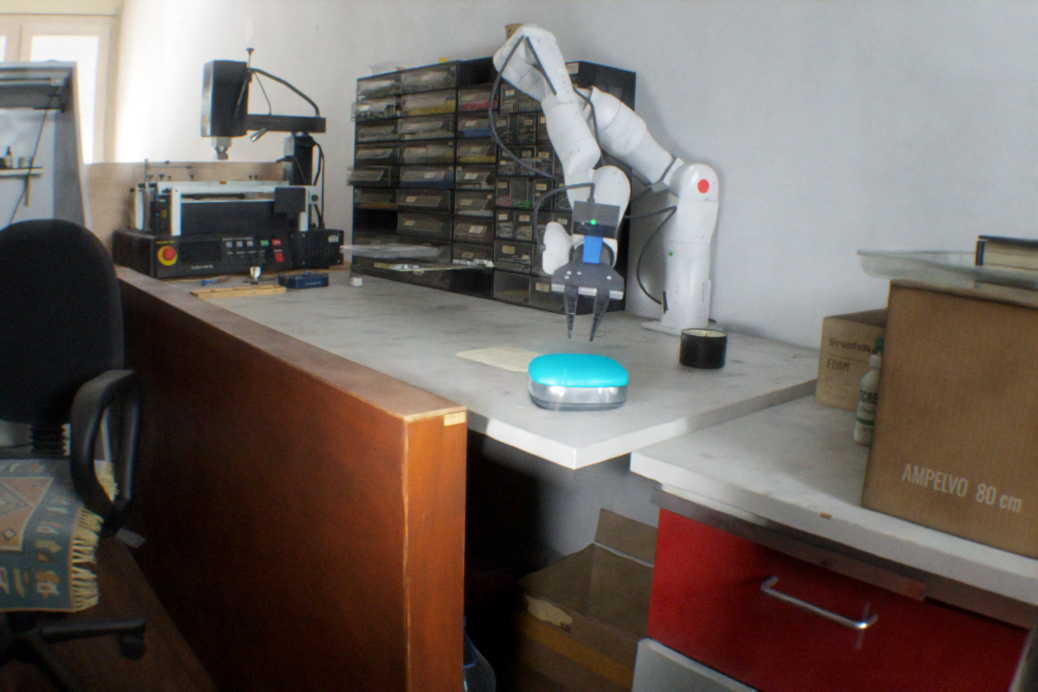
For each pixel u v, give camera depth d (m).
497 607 1.926
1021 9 1.084
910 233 1.319
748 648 0.861
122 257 2.345
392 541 0.818
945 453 0.666
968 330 0.642
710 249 1.660
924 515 0.685
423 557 0.810
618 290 1.153
